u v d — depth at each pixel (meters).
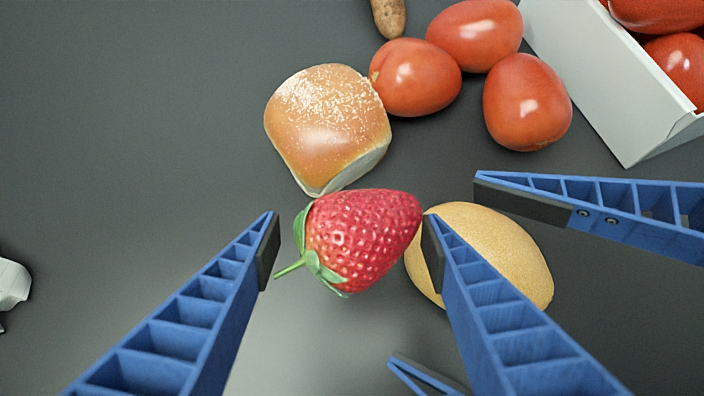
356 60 0.316
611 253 0.249
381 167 0.279
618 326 0.232
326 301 0.246
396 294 0.246
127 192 0.281
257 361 0.235
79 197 0.282
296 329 0.241
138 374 0.082
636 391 0.219
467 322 0.097
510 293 0.104
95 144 0.298
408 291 0.246
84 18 0.349
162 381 0.081
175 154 0.291
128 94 0.314
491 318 0.097
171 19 0.343
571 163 0.273
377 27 0.328
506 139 0.252
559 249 0.251
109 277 0.259
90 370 0.076
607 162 0.272
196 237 0.266
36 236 0.272
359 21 0.331
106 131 0.302
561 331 0.088
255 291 0.122
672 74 0.227
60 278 0.260
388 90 0.253
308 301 0.247
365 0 0.340
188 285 0.104
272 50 0.324
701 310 0.233
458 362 0.229
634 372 0.222
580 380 0.082
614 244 0.251
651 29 0.224
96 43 0.337
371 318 0.241
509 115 0.241
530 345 0.089
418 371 0.109
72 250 0.267
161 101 0.310
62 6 0.357
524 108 0.236
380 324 0.239
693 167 0.268
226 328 0.093
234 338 0.100
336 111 0.237
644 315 0.234
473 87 0.301
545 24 0.286
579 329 0.233
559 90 0.236
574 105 0.291
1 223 0.277
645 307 0.235
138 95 0.314
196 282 0.107
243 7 0.344
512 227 0.201
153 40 0.335
